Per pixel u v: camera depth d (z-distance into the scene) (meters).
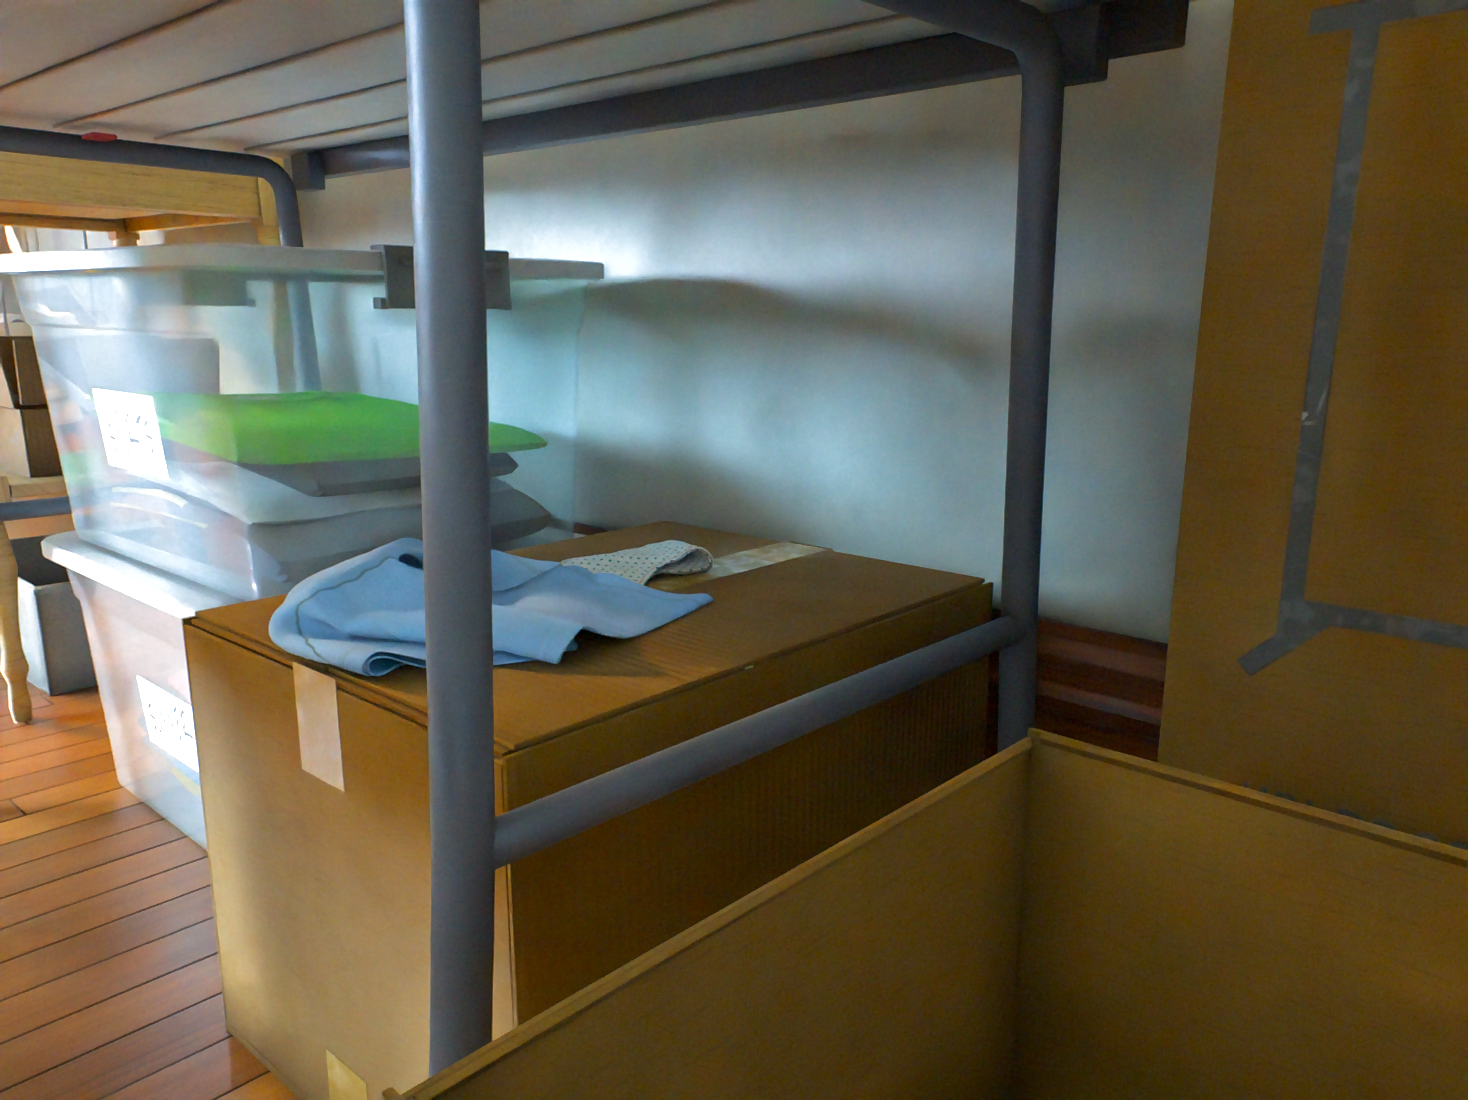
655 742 0.586
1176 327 0.788
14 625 1.385
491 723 0.431
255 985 0.762
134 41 0.789
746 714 0.641
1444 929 0.439
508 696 0.582
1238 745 0.591
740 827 0.653
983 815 0.522
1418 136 0.494
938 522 0.950
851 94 0.819
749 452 1.087
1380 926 0.454
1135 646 0.840
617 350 1.195
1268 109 0.532
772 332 1.042
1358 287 0.518
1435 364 0.503
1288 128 0.527
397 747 0.577
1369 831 0.448
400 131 1.194
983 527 0.921
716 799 0.632
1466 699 0.517
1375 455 0.525
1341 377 0.529
